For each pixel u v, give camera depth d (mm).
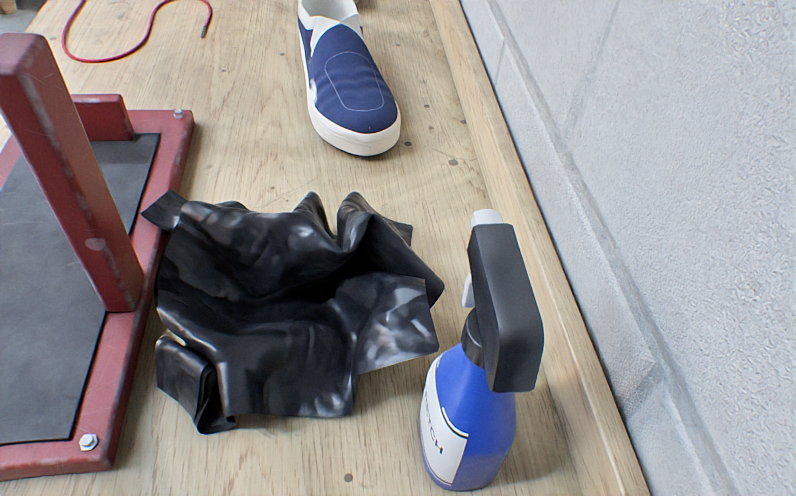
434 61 781
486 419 323
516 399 436
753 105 253
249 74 724
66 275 455
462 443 331
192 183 576
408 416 419
